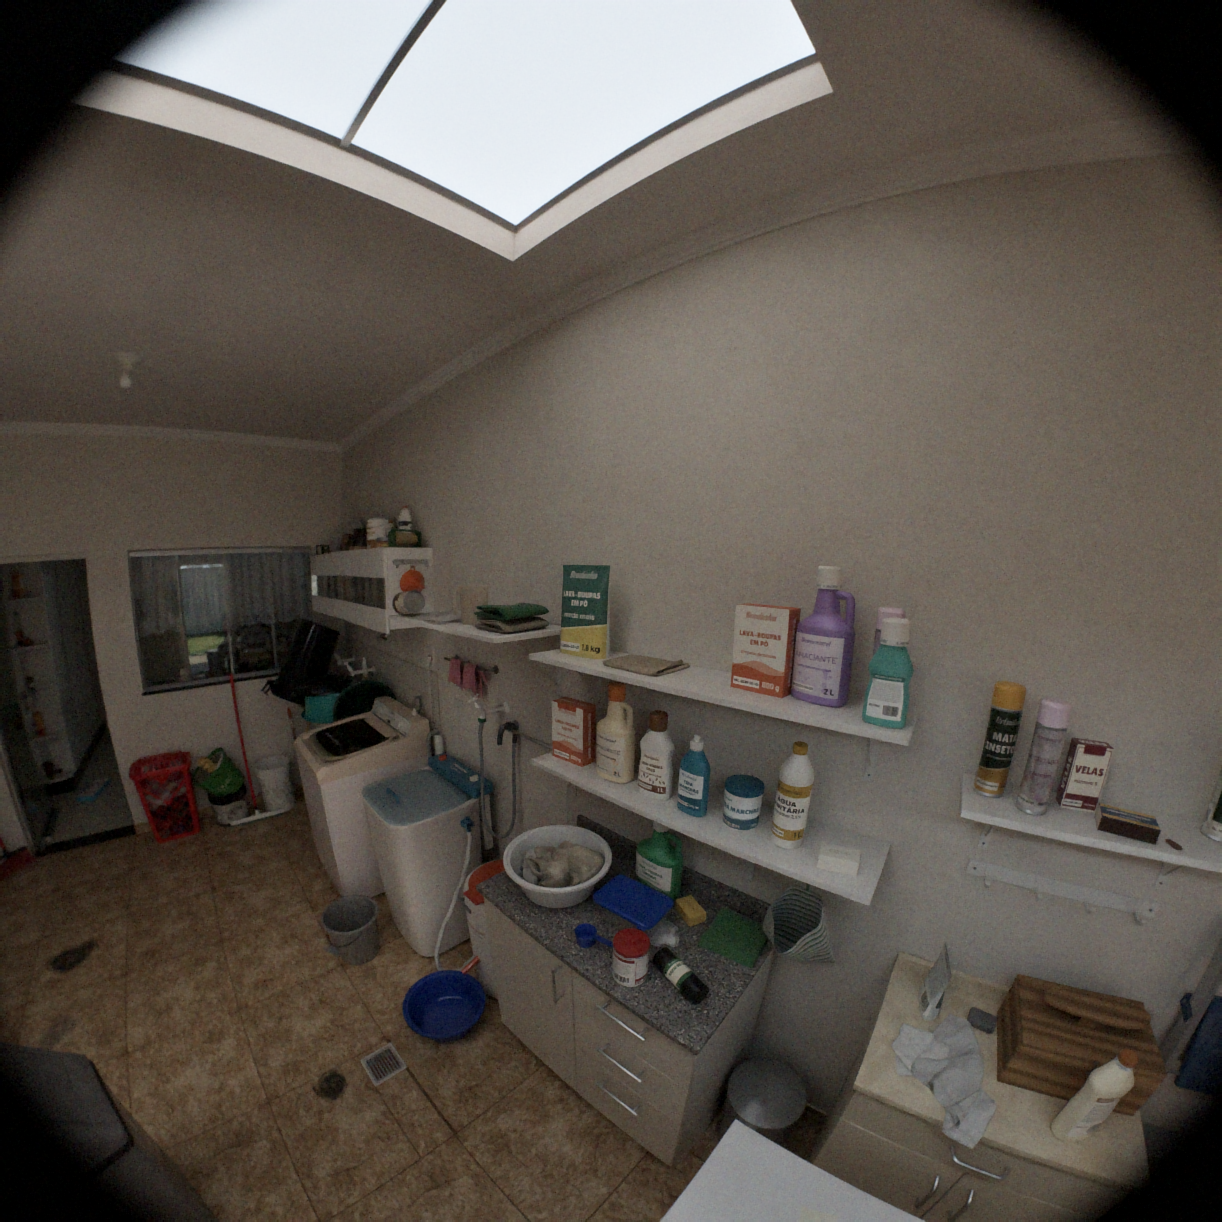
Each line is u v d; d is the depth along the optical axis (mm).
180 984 1368
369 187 848
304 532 3200
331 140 734
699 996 934
